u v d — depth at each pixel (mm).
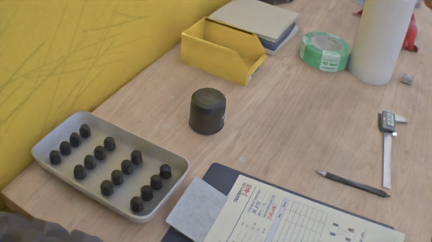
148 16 862
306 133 796
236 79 894
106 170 663
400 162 755
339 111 859
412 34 1095
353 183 694
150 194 616
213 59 894
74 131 722
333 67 968
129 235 588
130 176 659
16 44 558
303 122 821
